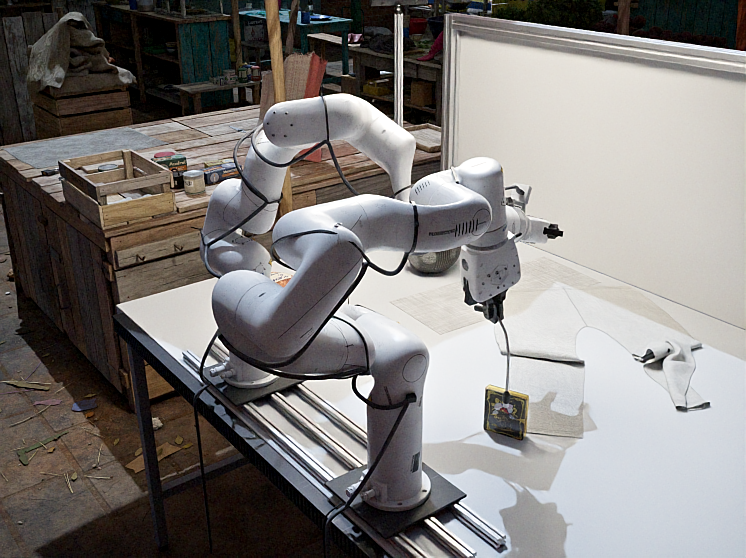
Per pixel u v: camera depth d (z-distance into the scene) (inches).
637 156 87.00
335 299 44.52
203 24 291.97
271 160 66.07
